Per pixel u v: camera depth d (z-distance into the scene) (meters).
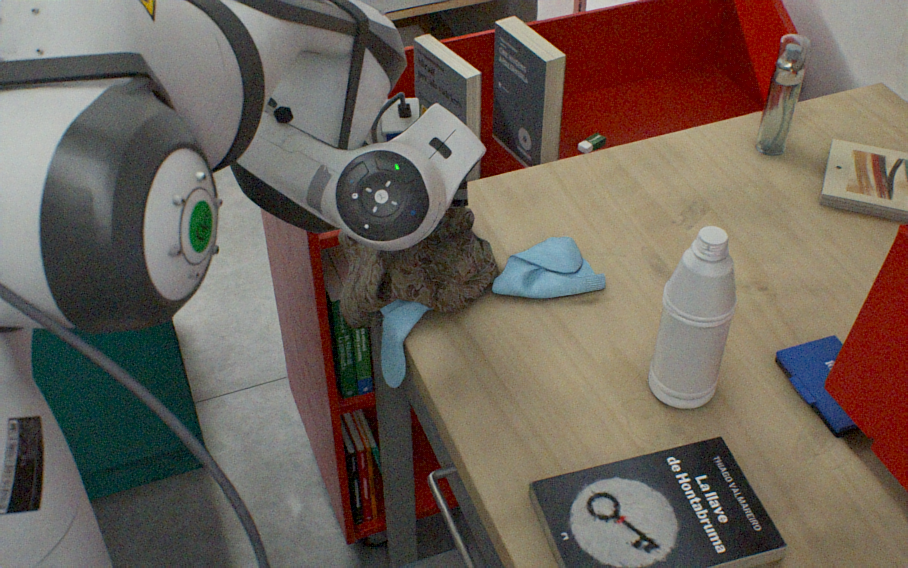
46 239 0.425
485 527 0.976
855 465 0.986
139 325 0.461
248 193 0.841
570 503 0.931
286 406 2.231
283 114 0.801
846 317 1.132
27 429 0.456
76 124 0.438
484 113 1.614
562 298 1.158
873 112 1.423
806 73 1.641
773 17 1.544
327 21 0.729
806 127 1.398
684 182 1.312
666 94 1.656
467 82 1.344
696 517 0.919
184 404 1.961
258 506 2.043
